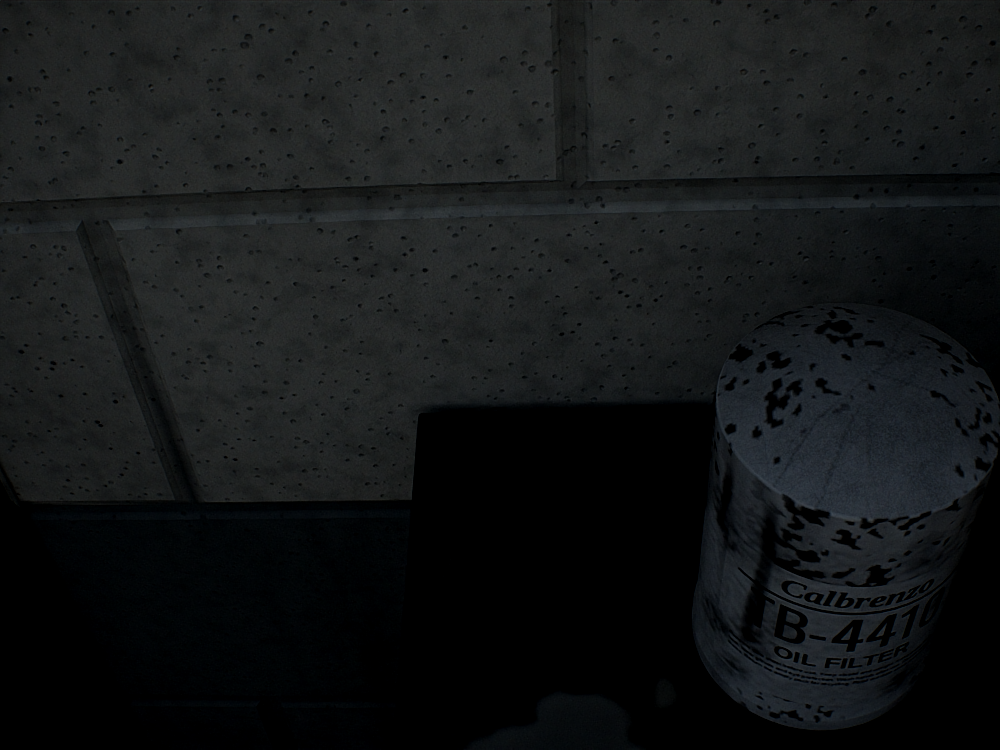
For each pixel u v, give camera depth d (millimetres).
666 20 470
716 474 444
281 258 557
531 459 596
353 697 834
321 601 747
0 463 663
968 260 551
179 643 785
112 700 834
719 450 435
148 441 647
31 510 697
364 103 500
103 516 696
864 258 551
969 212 531
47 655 775
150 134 512
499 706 513
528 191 535
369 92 496
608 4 466
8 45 481
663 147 511
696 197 534
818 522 408
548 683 519
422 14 471
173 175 527
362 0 467
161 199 539
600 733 503
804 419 411
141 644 788
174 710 846
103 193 534
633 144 510
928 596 440
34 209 544
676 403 620
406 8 469
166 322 586
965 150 508
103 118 506
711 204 534
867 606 432
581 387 613
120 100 500
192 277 566
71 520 697
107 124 508
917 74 483
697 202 534
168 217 546
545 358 599
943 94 489
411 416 630
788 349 430
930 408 407
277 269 562
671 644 527
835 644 450
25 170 525
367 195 537
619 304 574
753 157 514
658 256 553
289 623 765
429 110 502
